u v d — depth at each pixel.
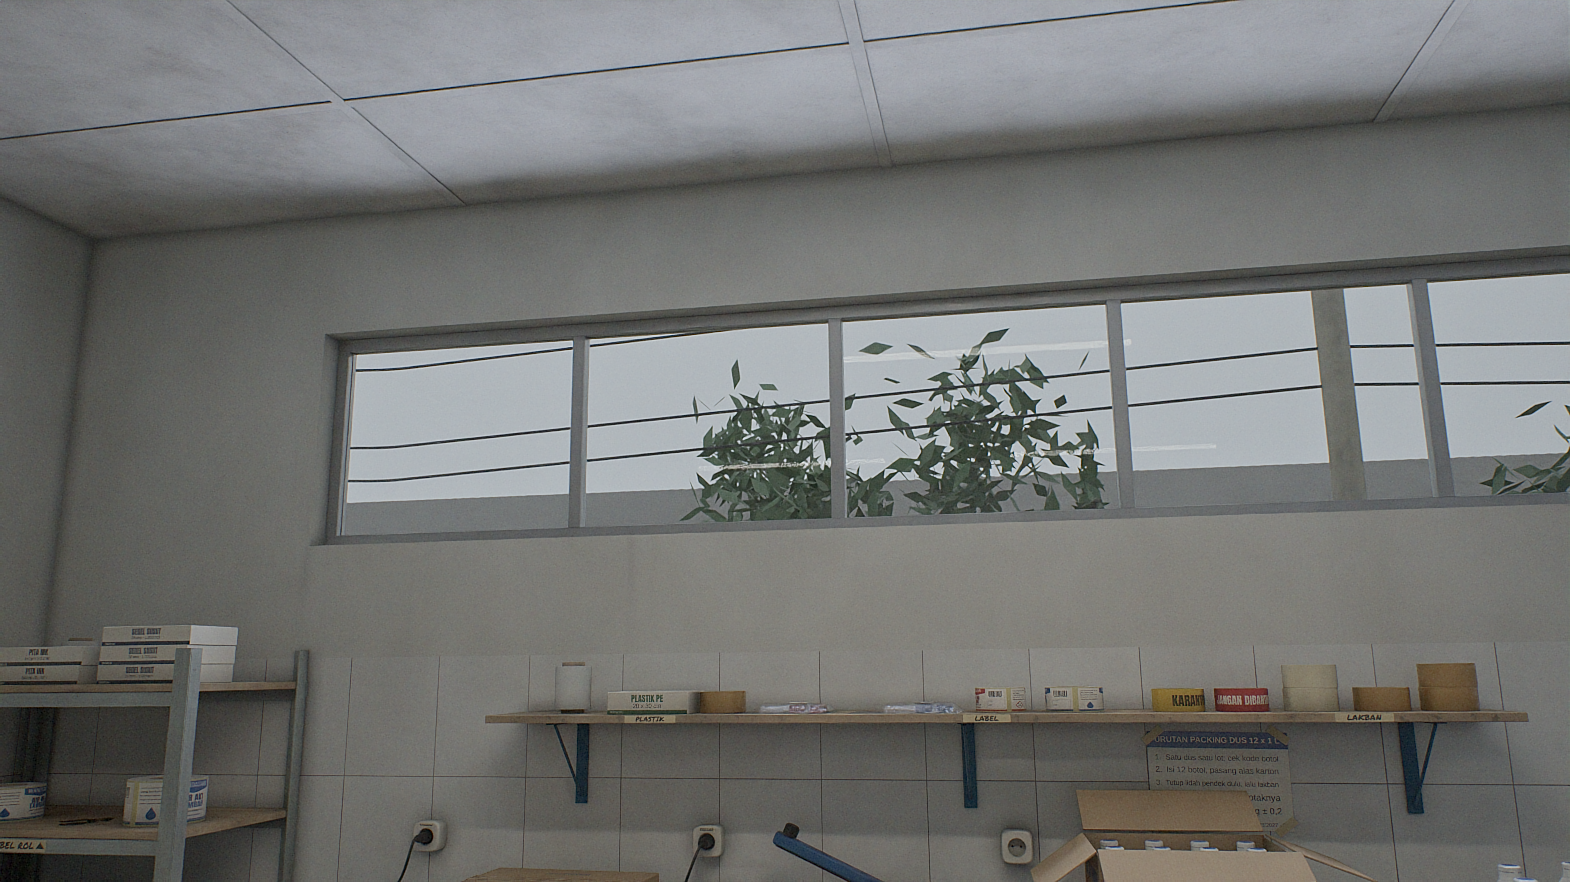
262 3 2.216
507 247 3.132
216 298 3.280
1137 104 2.651
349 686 2.963
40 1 2.202
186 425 3.215
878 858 2.628
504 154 2.873
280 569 3.069
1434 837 2.422
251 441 3.164
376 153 2.860
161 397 3.249
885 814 2.645
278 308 3.233
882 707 2.694
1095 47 2.405
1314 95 2.618
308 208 3.193
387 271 3.189
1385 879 2.424
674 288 3.011
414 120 2.692
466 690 2.900
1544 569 2.483
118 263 3.370
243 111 2.638
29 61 2.416
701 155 2.890
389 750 2.908
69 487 3.248
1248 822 2.321
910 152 2.886
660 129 2.749
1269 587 2.583
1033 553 2.698
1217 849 2.172
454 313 3.122
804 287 2.942
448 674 2.918
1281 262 2.722
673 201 3.063
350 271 3.212
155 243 3.359
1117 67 2.486
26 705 2.613
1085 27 2.329
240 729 2.998
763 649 2.776
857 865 2.634
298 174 2.976
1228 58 2.454
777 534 2.826
